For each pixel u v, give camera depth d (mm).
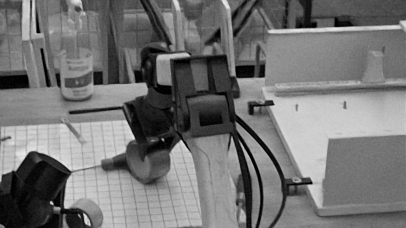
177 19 2775
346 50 2437
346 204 1960
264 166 2130
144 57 1923
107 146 2184
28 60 2438
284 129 2243
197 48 4457
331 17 5073
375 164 1927
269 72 2426
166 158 2018
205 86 1650
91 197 1990
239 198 1963
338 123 2280
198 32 4767
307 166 2093
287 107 2346
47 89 2439
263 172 2106
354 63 2458
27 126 2257
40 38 2418
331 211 1954
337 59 2444
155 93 1878
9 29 4743
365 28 2419
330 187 1933
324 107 2353
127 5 5408
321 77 2459
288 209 1976
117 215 1933
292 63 2427
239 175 2034
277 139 2244
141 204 1972
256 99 2429
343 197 1949
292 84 2397
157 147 2011
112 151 2165
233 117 1606
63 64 2346
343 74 2466
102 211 1943
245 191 1572
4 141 2188
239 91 2419
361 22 5297
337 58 2443
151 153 1998
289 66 2429
